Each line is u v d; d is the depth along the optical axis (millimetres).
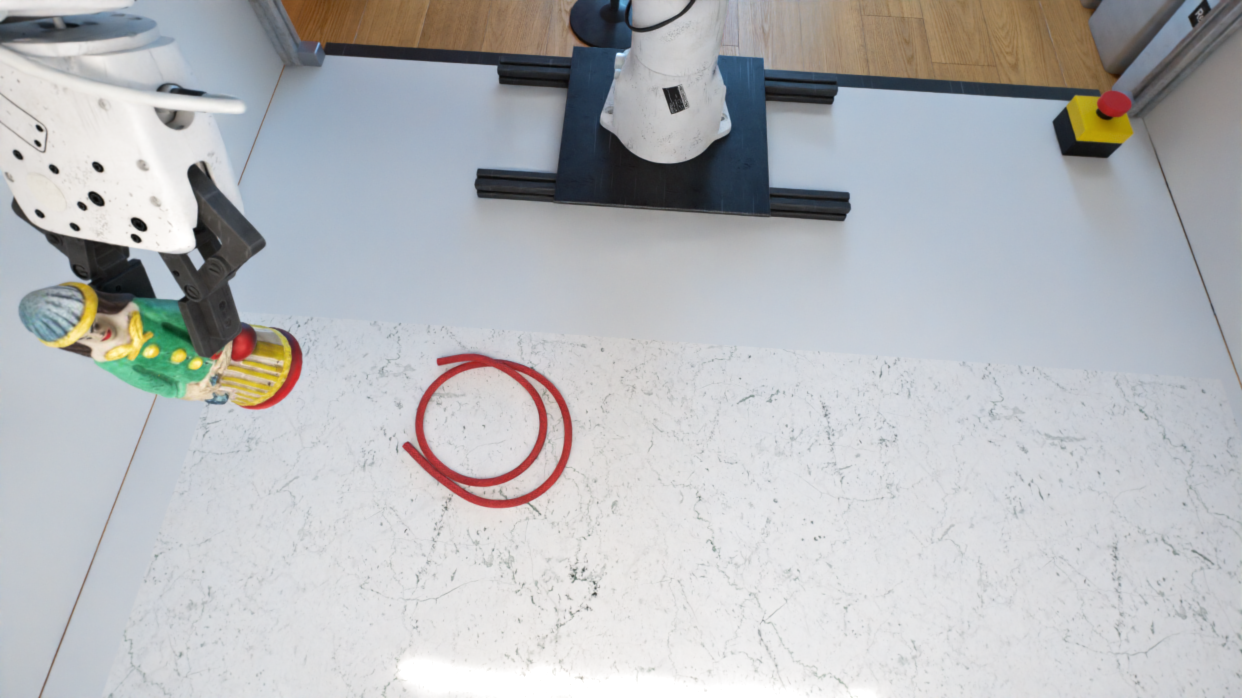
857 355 818
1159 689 664
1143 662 674
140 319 350
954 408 790
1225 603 700
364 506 731
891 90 1012
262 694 651
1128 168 952
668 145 875
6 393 591
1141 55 1931
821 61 2087
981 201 923
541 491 732
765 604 693
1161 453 769
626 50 978
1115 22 2047
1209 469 762
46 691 650
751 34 2135
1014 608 695
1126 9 2002
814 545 719
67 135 294
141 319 351
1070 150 949
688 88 798
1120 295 861
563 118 978
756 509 735
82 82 263
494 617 684
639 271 867
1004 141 971
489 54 1037
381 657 667
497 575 702
